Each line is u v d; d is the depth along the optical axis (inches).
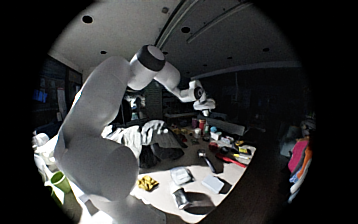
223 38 42.94
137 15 23.70
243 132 42.14
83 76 67.06
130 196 6.63
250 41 33.72
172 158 21.76
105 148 3.28
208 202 9.69
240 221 13.31
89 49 37.47
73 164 2.05
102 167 2.49
